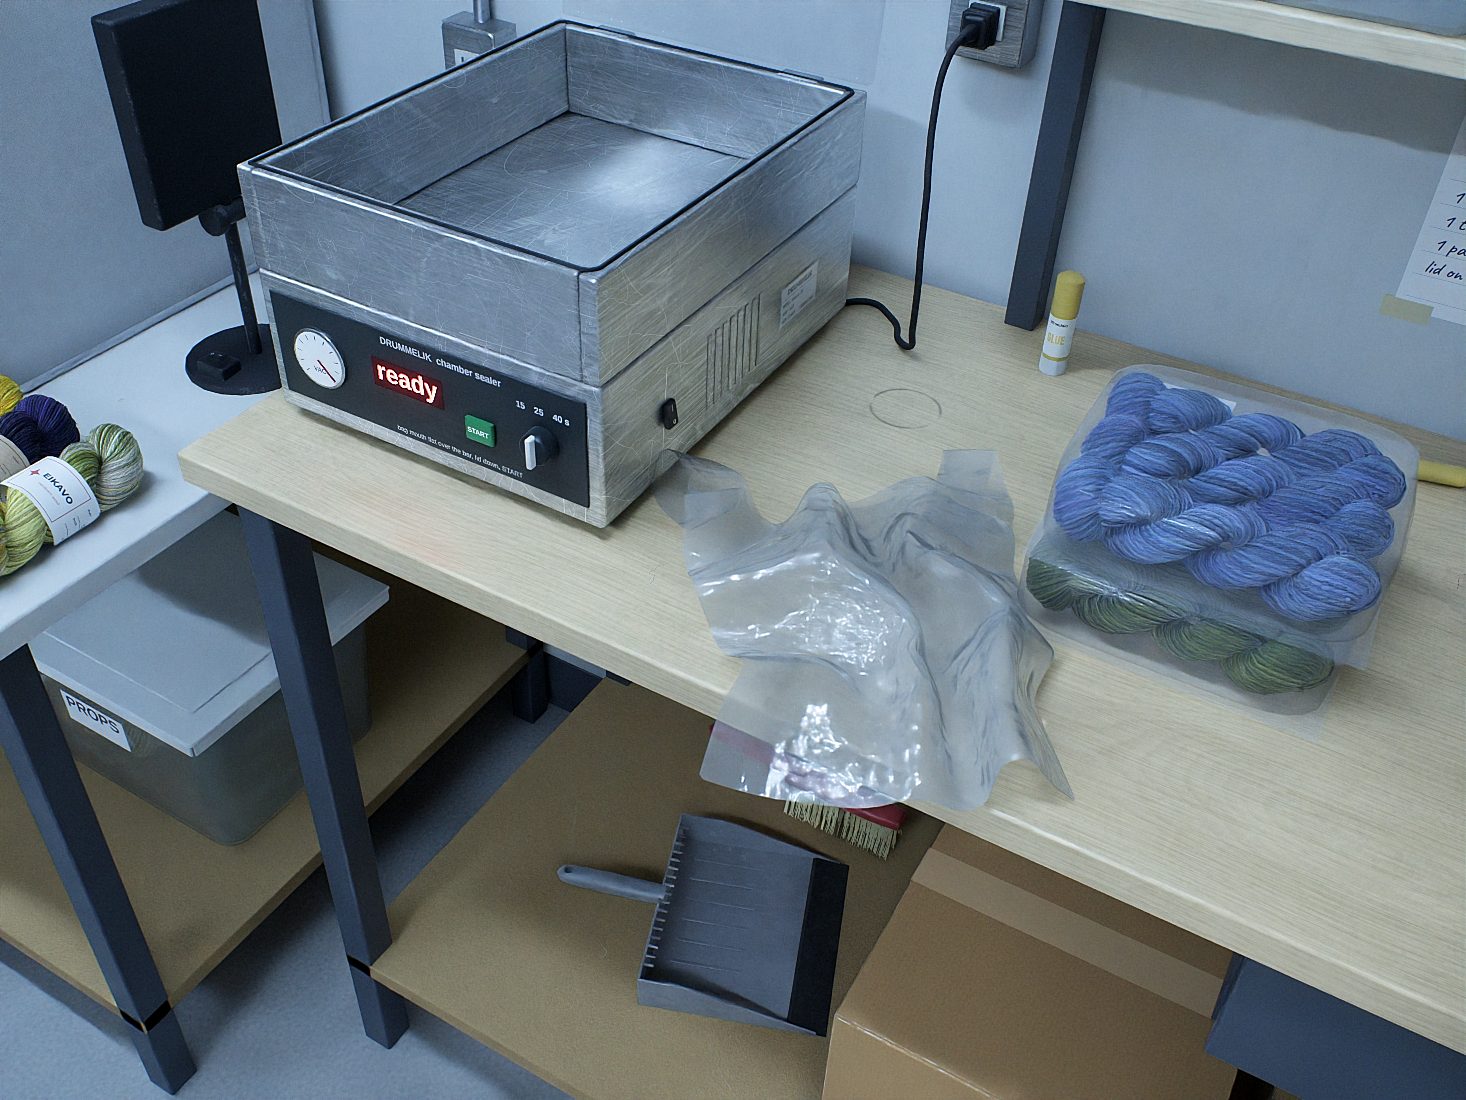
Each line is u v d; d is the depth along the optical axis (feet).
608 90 4.302
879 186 4.505
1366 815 2.832
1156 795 2.854
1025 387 4.085
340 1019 5.643
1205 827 2.792
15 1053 5.476
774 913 5.401
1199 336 4.221
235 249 4.590
